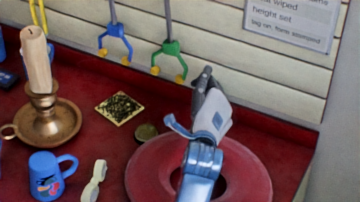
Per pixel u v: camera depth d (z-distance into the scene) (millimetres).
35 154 1718
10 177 1804
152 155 1772
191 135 1554
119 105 1991
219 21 1732
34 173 1690
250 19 1677
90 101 2011
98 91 2042
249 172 1737
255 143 1903
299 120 1864
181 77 1873
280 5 1610
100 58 2057
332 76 1700
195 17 1760
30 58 1703
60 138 1881
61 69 2108
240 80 1834
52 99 1828
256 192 1696
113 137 1911
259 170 1748
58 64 2125
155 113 1980
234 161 1766
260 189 1704
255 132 1933
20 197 1758
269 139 1915
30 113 1948
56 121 1905
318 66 1689
